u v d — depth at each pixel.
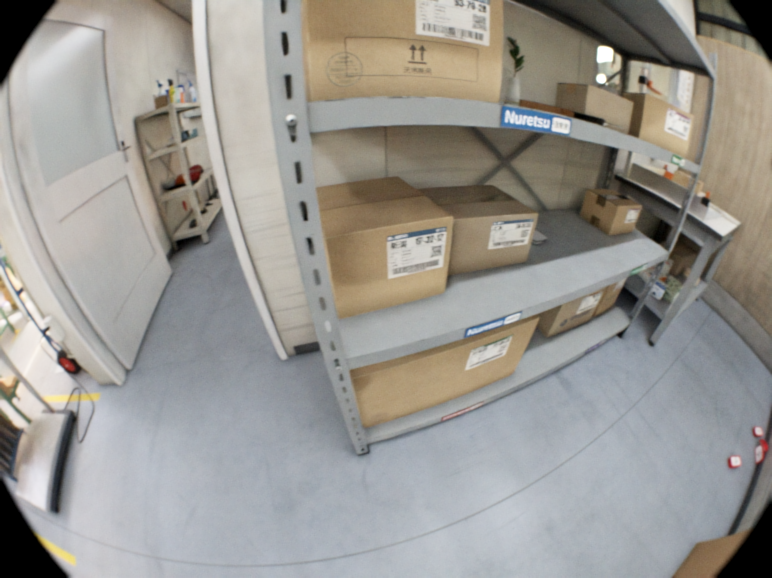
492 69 0.409
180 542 0.469
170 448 0.749
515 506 0.649
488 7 0.327
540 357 0.999
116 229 1.072
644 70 0.719
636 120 0.645
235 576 0.433
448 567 0.515
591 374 1.028
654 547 0.354
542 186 1.068
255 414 0.936
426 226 0.540
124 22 0.761
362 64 0.353
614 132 0.393
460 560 0.530
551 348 1.031
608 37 0.624
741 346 0.902
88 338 0.753
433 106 0.297
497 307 0.621
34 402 0.616
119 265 1.084
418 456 0.828
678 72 0.873
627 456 0.687
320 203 0.618
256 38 0.491
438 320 0.593
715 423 0.619
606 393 0.936
